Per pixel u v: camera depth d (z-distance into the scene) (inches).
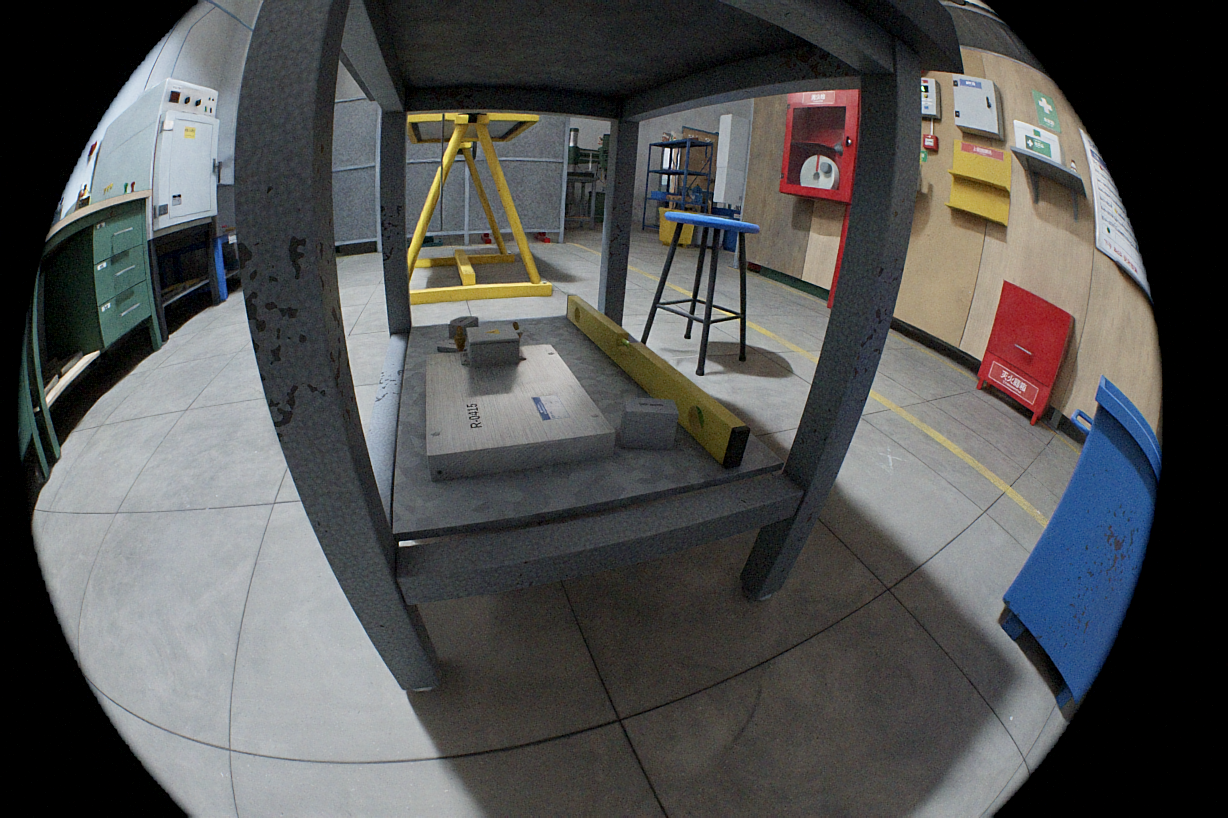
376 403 22.67
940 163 60.18
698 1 10.55
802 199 104.26
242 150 5.47
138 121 27.82
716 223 43.32
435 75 21.42
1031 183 37.76
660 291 53.36
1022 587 15.67
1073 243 33.96
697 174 220.00
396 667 14.61
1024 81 24.97
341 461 9.73
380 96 19.28
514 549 14.30
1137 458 6.67
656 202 338.35
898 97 9.39
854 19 7.59
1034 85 22.26
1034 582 14.73
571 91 27.67
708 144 199.65
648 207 338.57
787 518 19.23
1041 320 42.50
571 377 22.93
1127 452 7.81
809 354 62.59
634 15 12.79
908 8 5.91
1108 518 9.10
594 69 21.58
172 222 49.57
